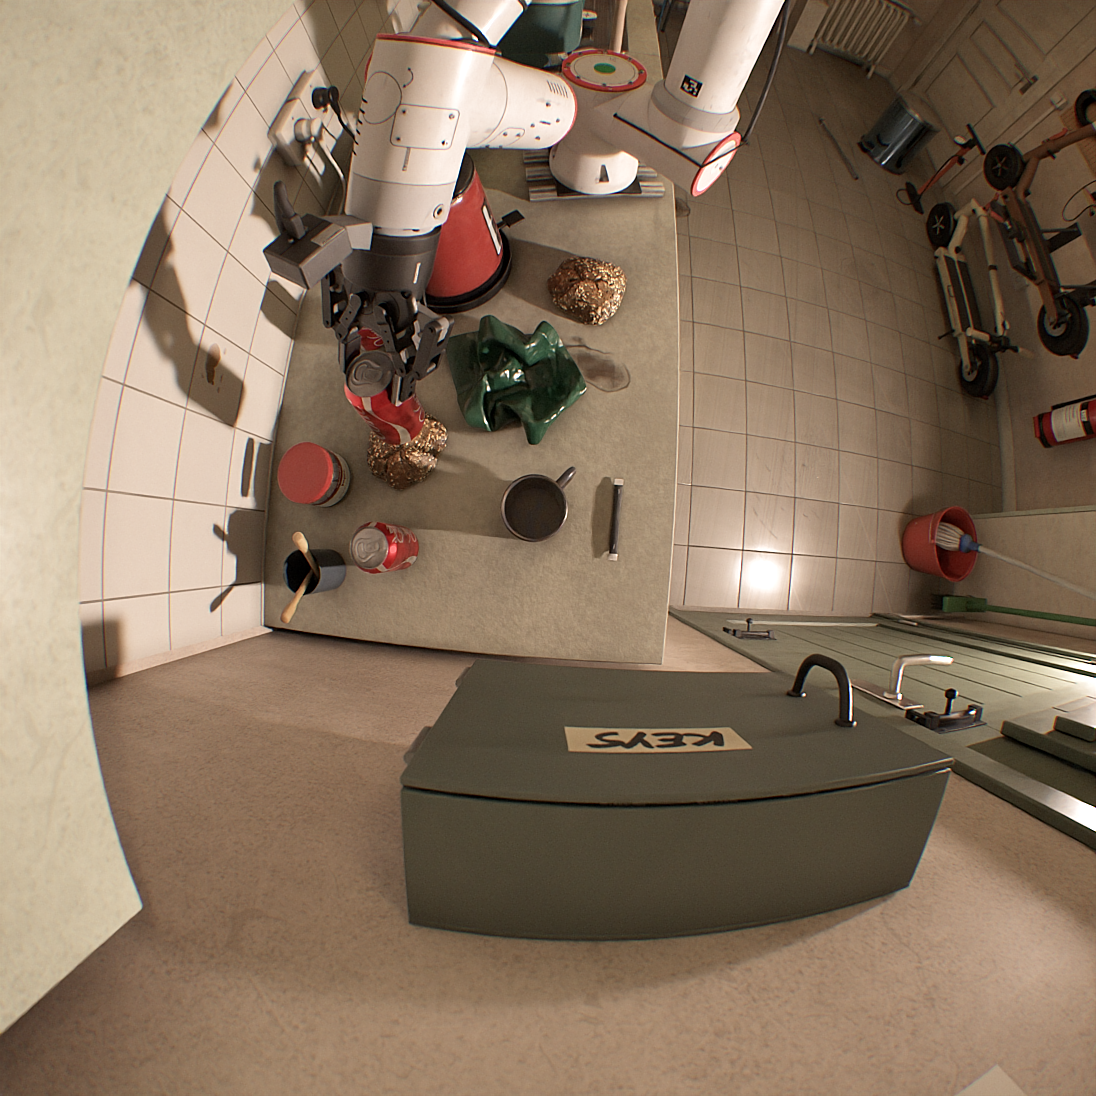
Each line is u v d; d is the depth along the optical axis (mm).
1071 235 788
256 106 360
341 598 649
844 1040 80
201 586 496
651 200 649
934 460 1549
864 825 159
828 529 1549
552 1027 110
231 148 357
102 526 322
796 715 247
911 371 1549
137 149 65
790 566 1550
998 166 892
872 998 96
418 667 604
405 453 611
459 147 236
